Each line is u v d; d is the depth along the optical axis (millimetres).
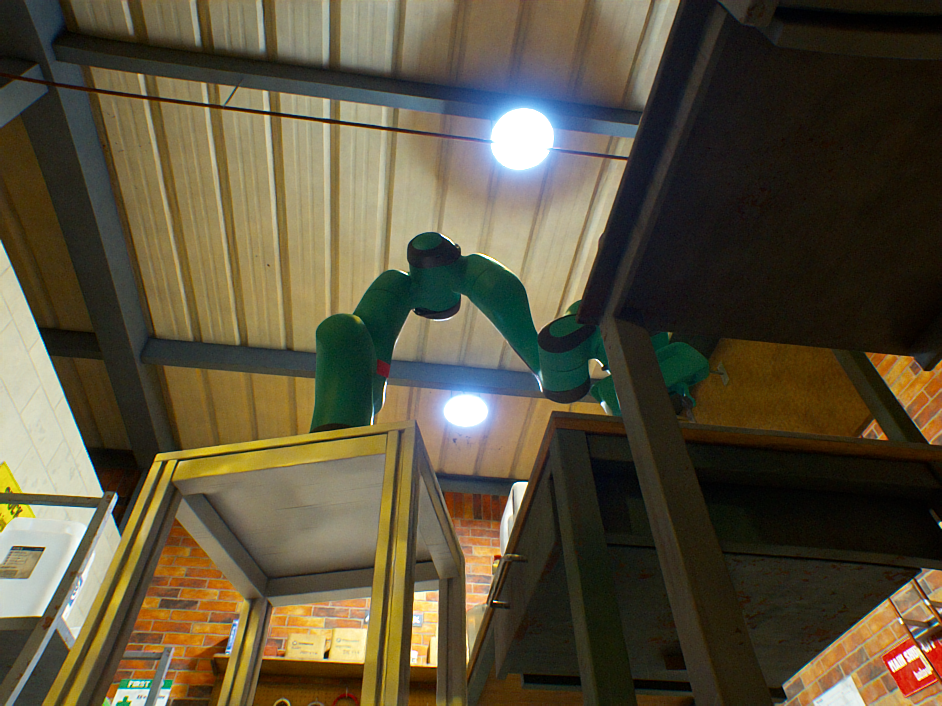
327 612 4491
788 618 950
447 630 1048
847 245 745
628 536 786
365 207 3772
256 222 3834
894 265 764
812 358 1169
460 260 1463
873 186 695
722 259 757
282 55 3205
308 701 4068
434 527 1007
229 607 4427
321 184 3672
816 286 784
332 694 4091
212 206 3762
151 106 3397
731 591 517
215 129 3487
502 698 1447
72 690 722
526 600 914
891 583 879
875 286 785
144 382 4422
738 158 672
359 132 3469
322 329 1229
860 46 492
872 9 486
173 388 4764
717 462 836
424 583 1122
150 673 4070
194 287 4150
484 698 1446
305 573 1171
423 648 4400
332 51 3224
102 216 3598
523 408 4943
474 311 4323
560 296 4219
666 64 609
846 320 820
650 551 824
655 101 632
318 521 1061
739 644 485
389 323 1368
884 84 625
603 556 707
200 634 4274
